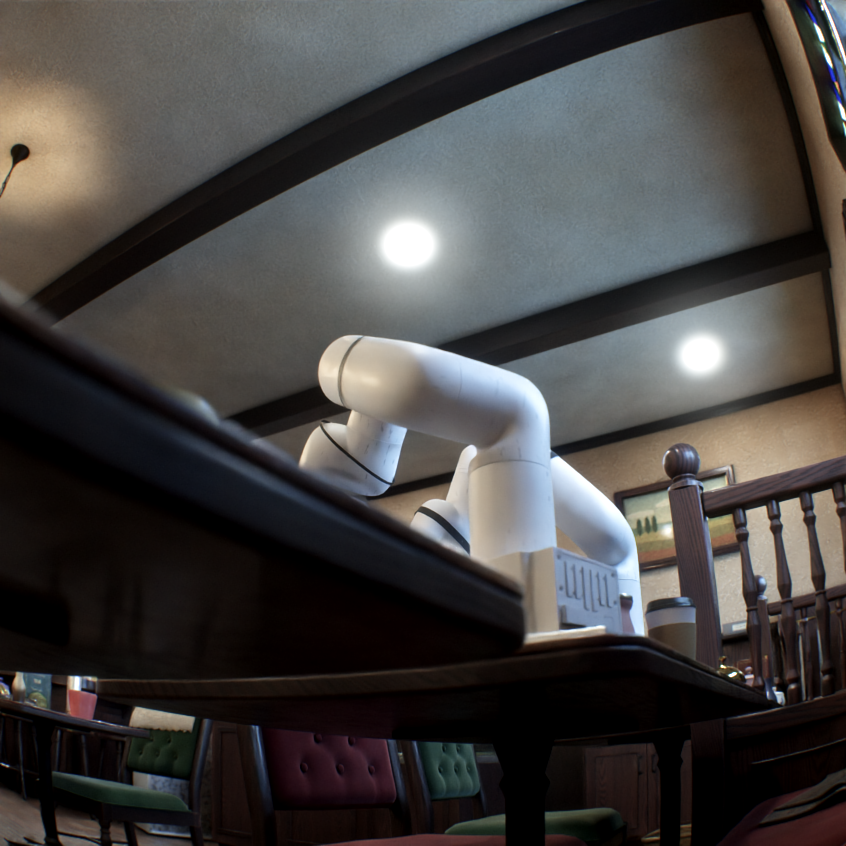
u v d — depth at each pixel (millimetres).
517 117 2467
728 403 4352
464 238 3066
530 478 672
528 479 671
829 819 560
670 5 1843
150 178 2680
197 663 395
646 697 621
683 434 4480
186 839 3788
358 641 313
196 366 3959
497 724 843
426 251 3142
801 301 3394
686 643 824
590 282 3328
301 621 276
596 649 464
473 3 2030
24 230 2872
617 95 2350
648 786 3285
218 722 3658
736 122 2404
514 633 318
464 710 642
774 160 2556
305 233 3024
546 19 2043
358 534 231
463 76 2160
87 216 2842
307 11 2044
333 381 805
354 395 748
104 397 156
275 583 225
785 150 2497
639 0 1868
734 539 4036
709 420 4418
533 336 3512
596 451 4766
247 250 3109
